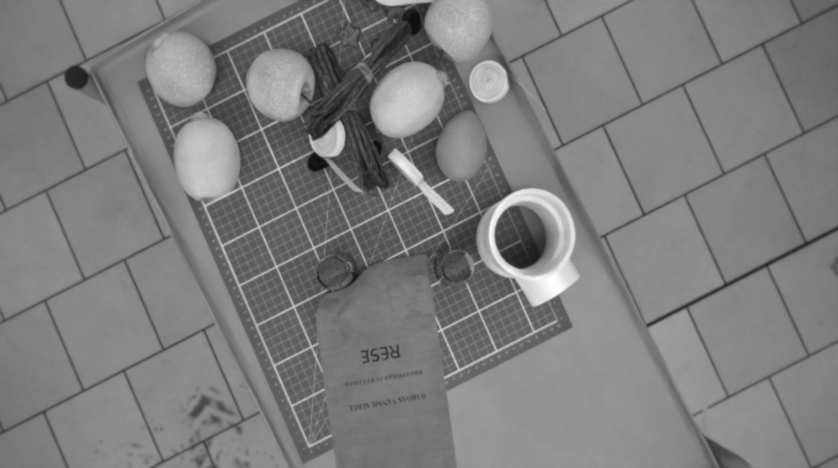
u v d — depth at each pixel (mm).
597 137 1829
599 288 941
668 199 1823
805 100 1828
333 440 933
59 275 1828
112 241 1830
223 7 955
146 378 1819
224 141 888
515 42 1838
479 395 938
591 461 934
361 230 943
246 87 949
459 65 951
